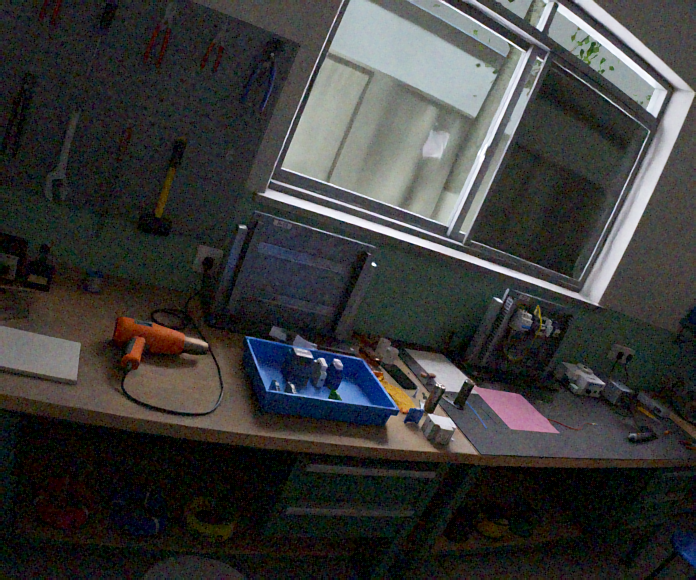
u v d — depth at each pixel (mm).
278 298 1848
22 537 1347
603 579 2536
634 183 2657
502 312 2243
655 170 2555
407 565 1838
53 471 1605
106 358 1287
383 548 1755
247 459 1705
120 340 1323
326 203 2062
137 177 1630
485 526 2255
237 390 1422
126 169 1606
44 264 1495
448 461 1579
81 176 1558
